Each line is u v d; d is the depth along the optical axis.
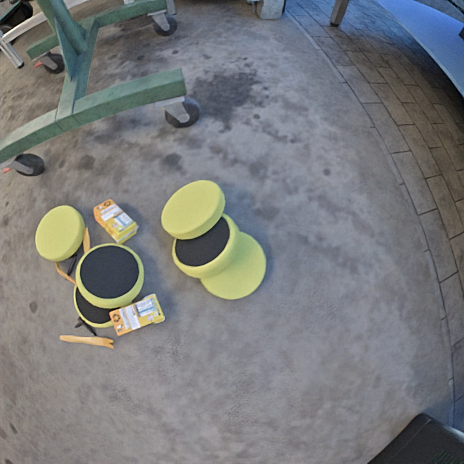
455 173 0.582
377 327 0.467
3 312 0.468
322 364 0.449
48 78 0.710
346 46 0.738
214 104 0.631
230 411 0.423
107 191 0.560
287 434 0.404
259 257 0.481
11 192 0.566
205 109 0.626
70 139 0.610
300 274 0.504
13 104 0.683
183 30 0.754
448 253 0.510
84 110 0.425
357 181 0.565
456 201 0.554
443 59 0.433
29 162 0.508
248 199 0.551
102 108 0.440
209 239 0.445
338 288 0.494
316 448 0.389
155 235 0.528
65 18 0.364
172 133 0.604
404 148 0.599
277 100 0.637
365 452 0.374
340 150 0.590
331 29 0.774
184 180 0.565
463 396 0.387
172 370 0.448
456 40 0.505
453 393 0.396
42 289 0.490
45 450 0.359
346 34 0.768
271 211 0.543
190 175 0.569
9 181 0.578
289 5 0.832
